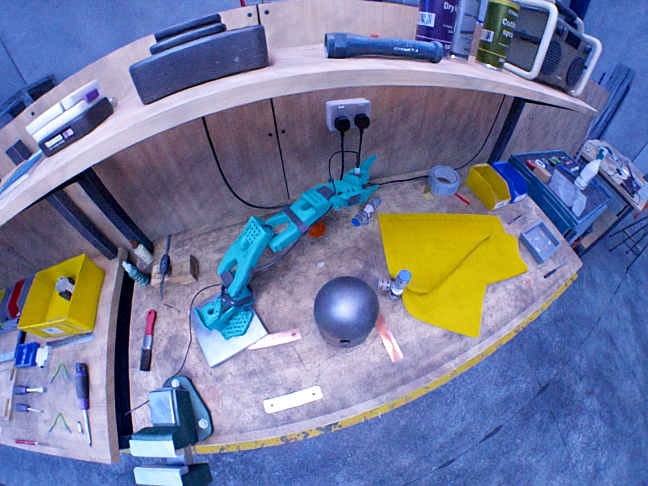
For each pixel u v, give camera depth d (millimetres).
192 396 369
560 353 1049
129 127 157
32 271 481
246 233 376
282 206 697
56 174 140
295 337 467
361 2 340
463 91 594
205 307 417
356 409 377
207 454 846
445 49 268
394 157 759
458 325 465
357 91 531
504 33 246
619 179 964
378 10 361
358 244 614
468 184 752
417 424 966
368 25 389
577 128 925
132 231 525
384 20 383
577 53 249
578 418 728
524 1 217
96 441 258
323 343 464
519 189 727
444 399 1034
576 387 865
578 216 621
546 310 1269
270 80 182
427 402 1038
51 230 436
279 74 191
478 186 705
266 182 680
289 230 391
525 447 737
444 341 449
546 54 265
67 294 465
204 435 320
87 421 278
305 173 702
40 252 457
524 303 479
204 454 843
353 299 332
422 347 446
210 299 503
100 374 369
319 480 798
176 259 543
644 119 1255
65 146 174
